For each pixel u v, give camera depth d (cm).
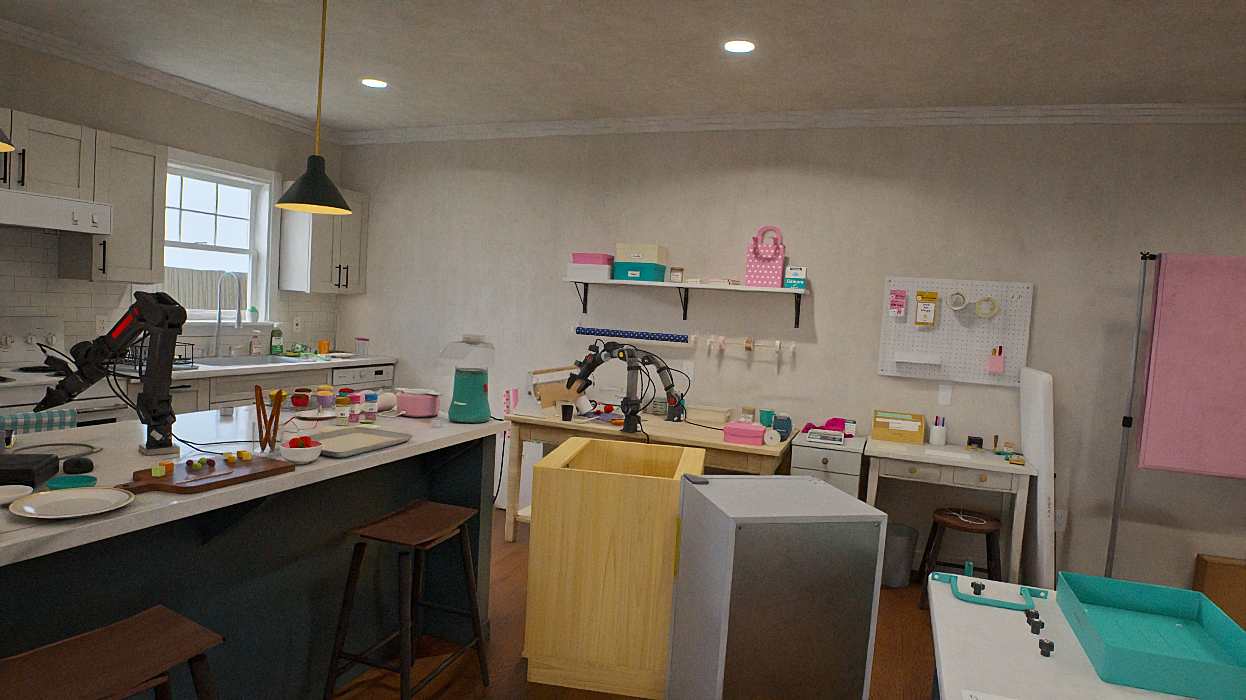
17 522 125.6
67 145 322.5
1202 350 309.5
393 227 513.3
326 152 514.9
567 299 463.6
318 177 228.7
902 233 386.6
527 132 467.2
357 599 242.4
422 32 312.1
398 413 270.9
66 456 172.7
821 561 190.6
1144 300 345.2
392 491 256.0
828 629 192.9
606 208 450.9
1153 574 347.8
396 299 514.7
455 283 495.2
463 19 295.0
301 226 473.3
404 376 514.8
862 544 193.1
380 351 522.1
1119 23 251.7
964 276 375.9
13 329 326.5
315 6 287.5
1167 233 340.2
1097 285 352.7
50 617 147.6
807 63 321.9
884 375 393.2
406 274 510.5
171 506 144.2
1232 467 306.6
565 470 244.4
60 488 142.2
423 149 501.0
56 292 349.2
